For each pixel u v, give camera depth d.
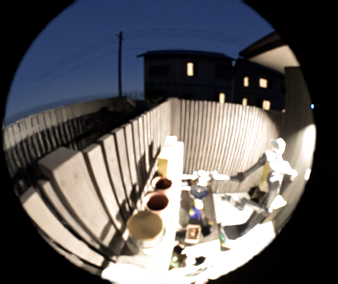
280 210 0.889
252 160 1.700
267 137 1.499
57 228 0.102
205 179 1.425
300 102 0.785
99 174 0.257
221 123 1.626
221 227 1.156
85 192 0.178
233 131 1.620
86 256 0.132
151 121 0.712
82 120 2.155
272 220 0.969
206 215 0.911
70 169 0.149
